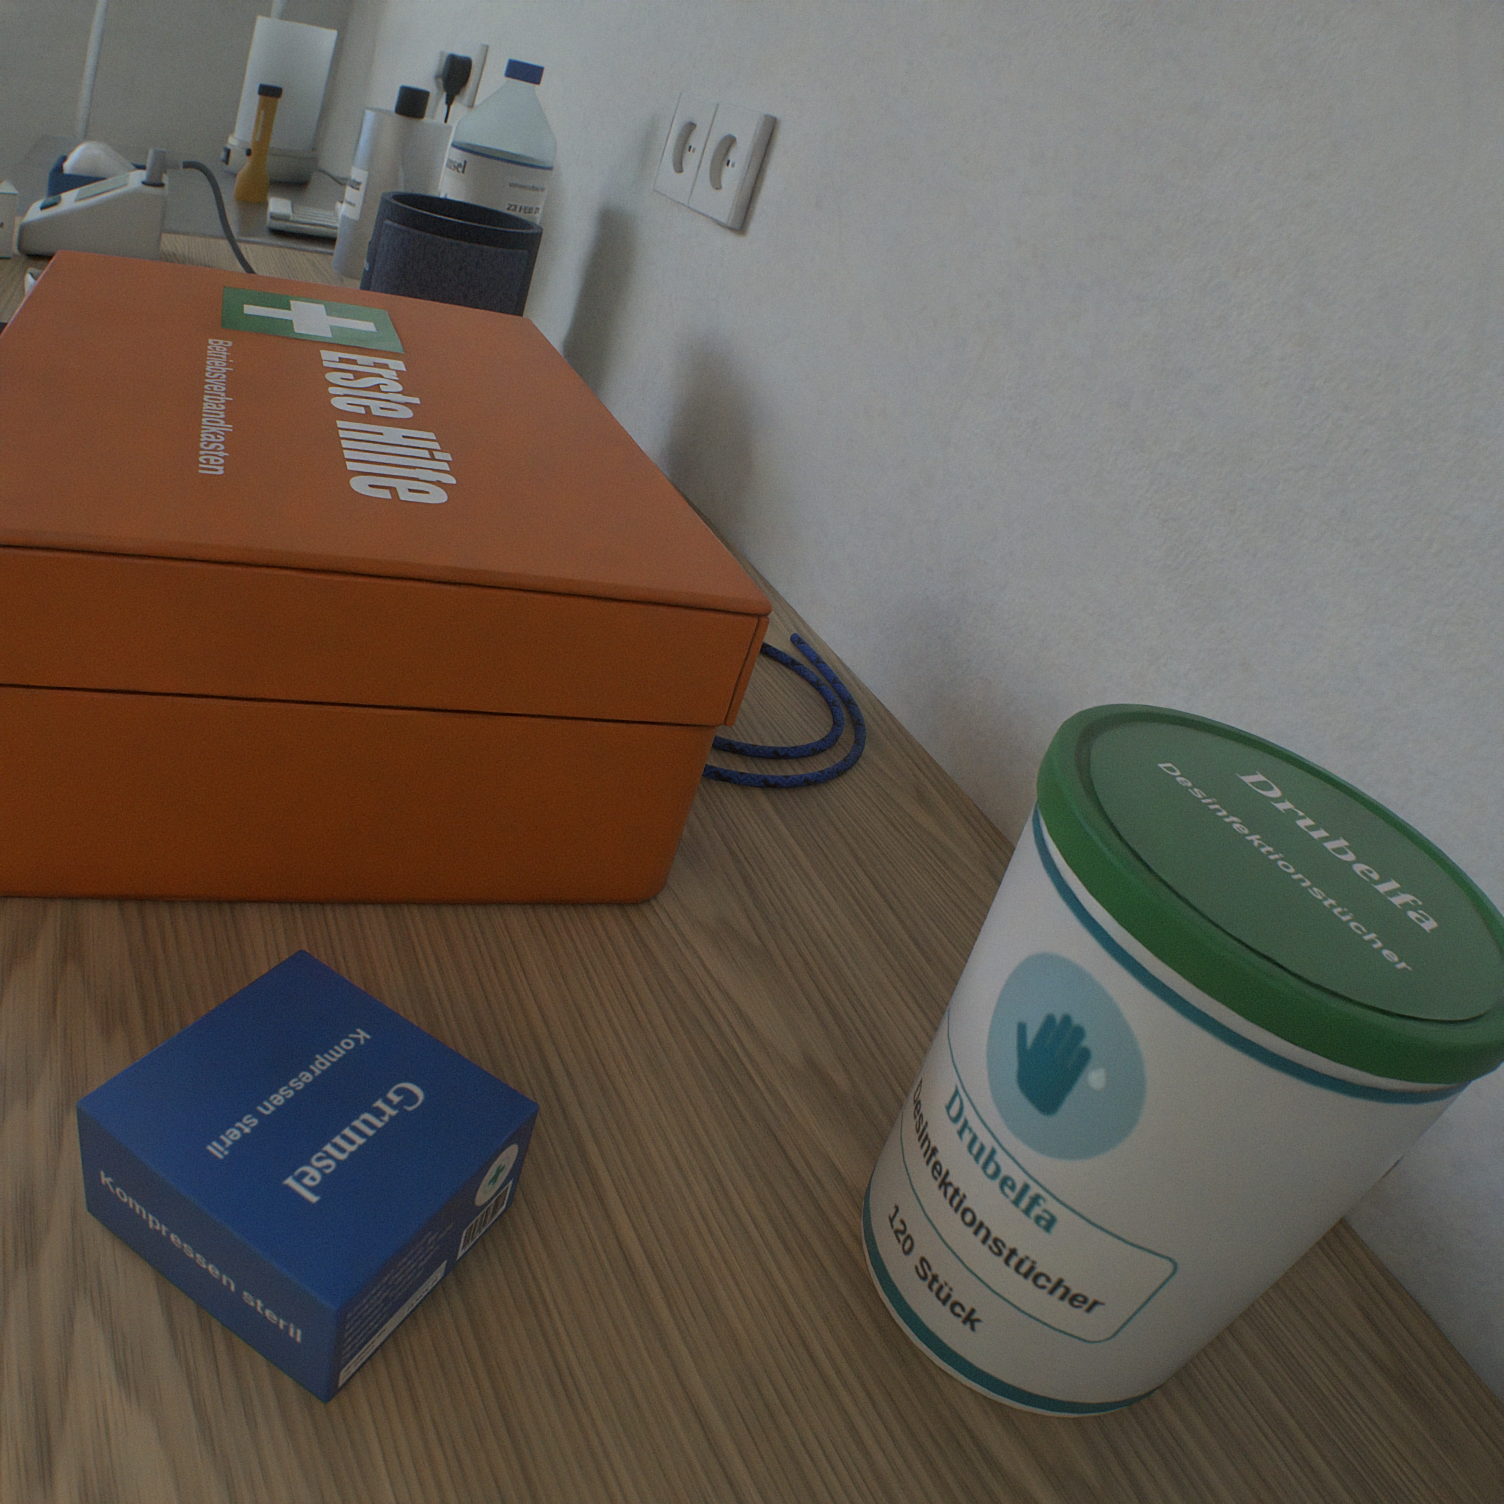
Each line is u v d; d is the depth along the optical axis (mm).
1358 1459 285
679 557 370
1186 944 209
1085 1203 240
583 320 992
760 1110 347
